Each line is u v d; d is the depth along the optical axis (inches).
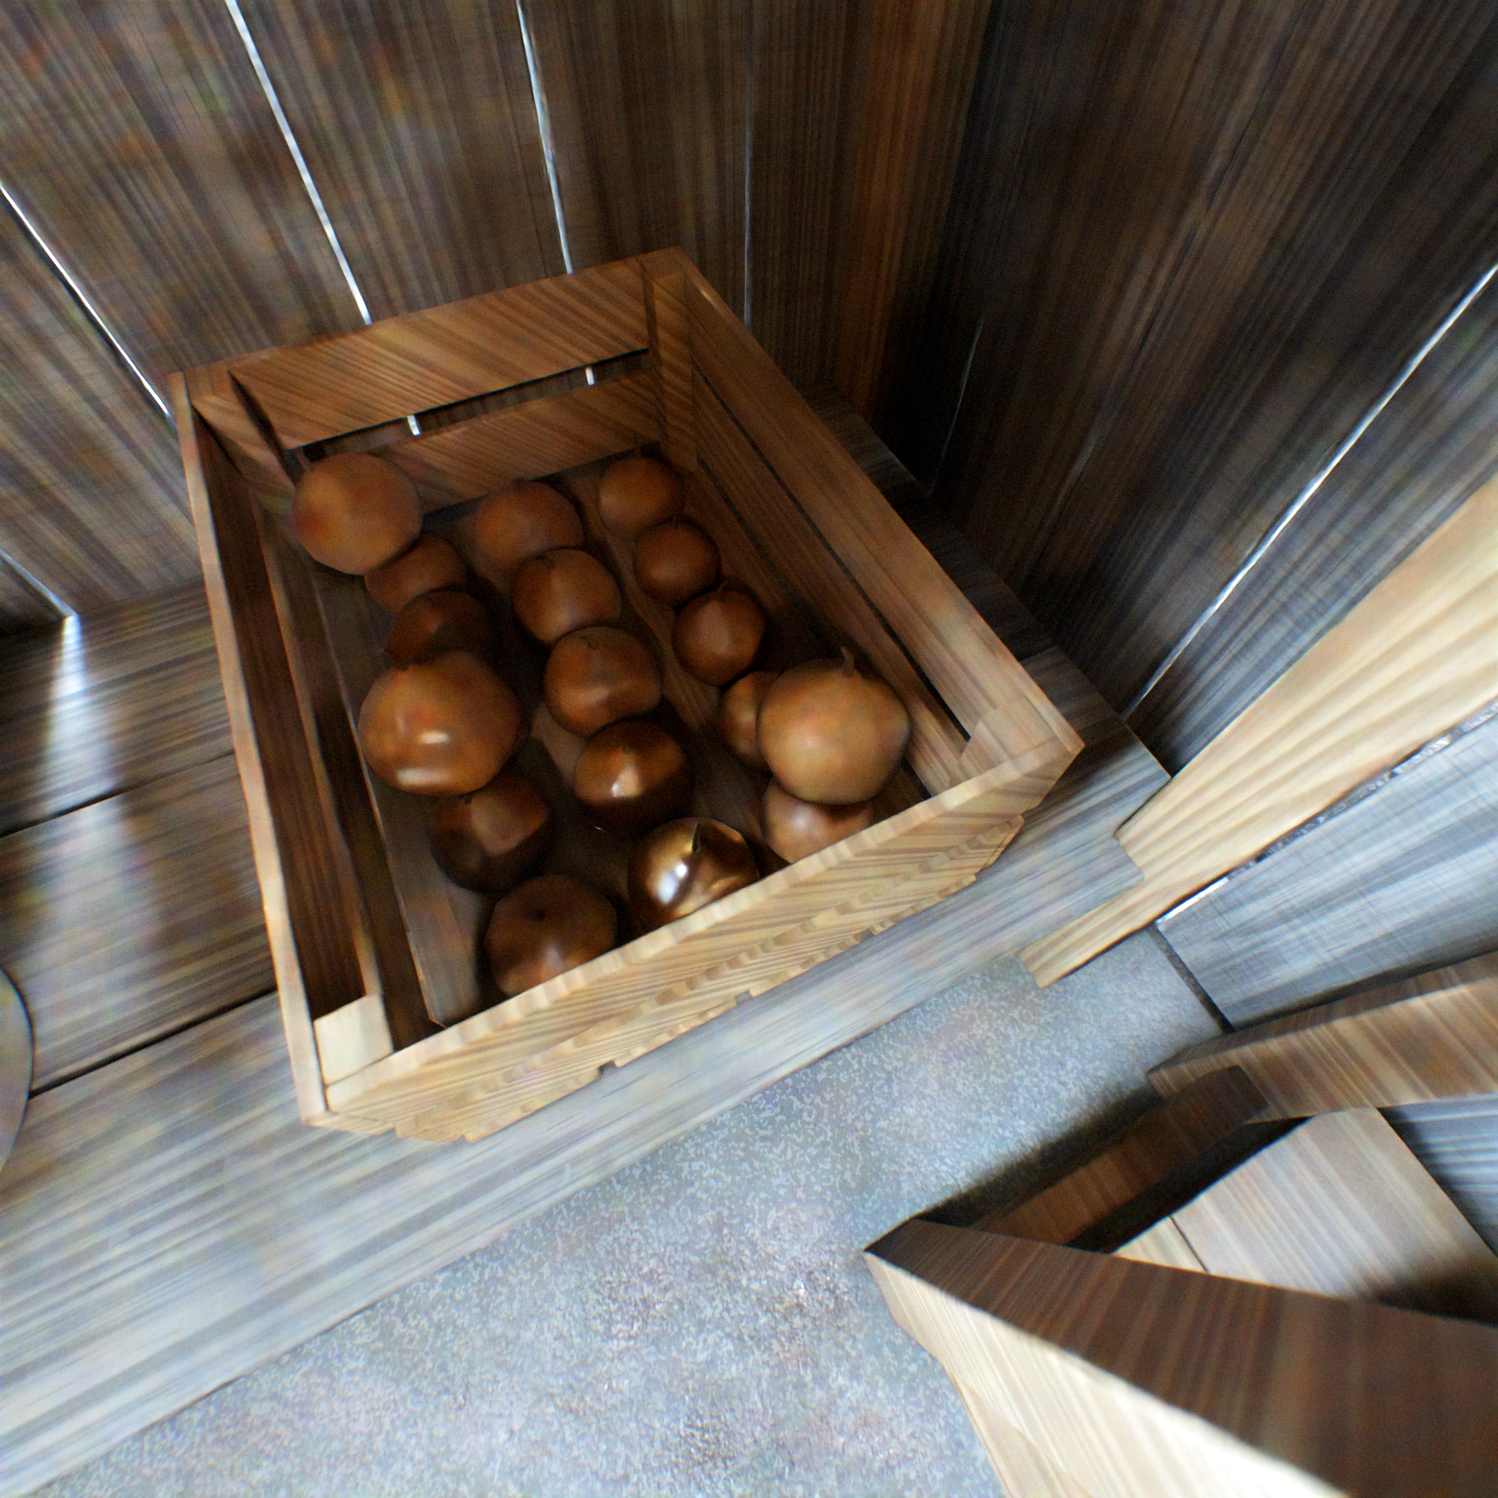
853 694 13.22
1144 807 16.51
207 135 14.68
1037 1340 8.60
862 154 20.45
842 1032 15.60
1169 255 15.85
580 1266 20.58
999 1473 14.62
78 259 15.24
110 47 13.28
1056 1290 9.73
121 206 14.92
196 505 14.15
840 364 25.51
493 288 19.15
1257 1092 18.66
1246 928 21.20
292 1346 13.05
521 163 17.34
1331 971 19.11
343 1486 18.34
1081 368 18.97
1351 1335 5.55
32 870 17.14
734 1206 21.31
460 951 15.87
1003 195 19.20
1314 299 13.80
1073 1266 10.23
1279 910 19.88
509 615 20.34
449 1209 13.98
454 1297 20.21
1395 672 10.66
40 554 19.27
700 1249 20.80
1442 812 15.16
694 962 11.36
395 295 18.28
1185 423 17.07
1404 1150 17.29
